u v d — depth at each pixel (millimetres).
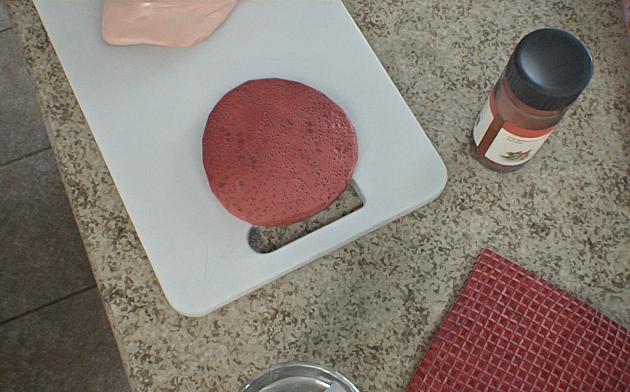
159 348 411
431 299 426
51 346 1306
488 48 493
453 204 449
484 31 499
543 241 442
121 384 1285
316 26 482
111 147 444
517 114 407
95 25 477
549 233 444
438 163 447
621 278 434
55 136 459
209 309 410
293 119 438
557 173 459
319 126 438
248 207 419
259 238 438
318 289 427
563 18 505
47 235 1385
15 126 1470
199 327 416
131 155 443
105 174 450
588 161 463
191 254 420
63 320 1324
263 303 423
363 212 433
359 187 439
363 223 430
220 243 423
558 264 437
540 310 418
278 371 304
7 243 1376
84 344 1309
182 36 456
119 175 438
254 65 469
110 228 437
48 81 474
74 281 1352
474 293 421
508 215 448
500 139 418
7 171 1432
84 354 1302
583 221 448
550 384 402
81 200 444
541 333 413
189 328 416
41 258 1367
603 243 443
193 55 471
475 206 449
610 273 435
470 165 460
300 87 450
